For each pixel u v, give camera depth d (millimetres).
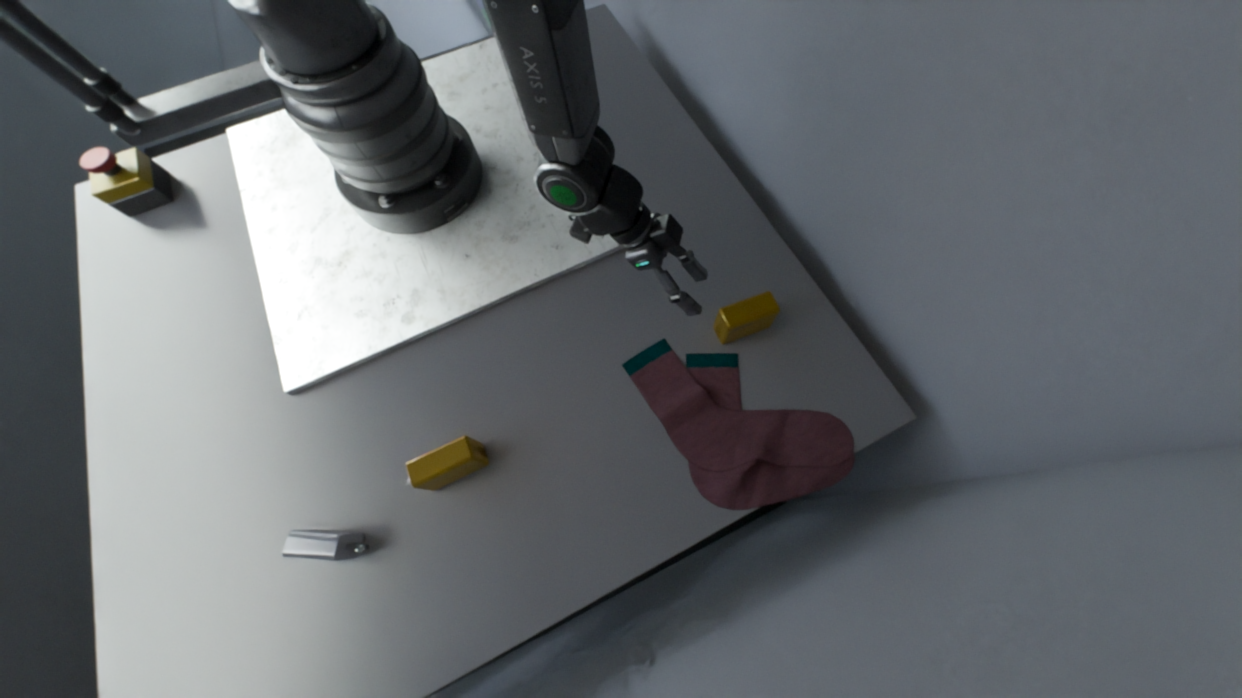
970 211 435
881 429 560
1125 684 183
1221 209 283
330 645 485
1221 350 311
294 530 486
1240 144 265
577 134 329
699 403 562
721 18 663
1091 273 363
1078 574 270
